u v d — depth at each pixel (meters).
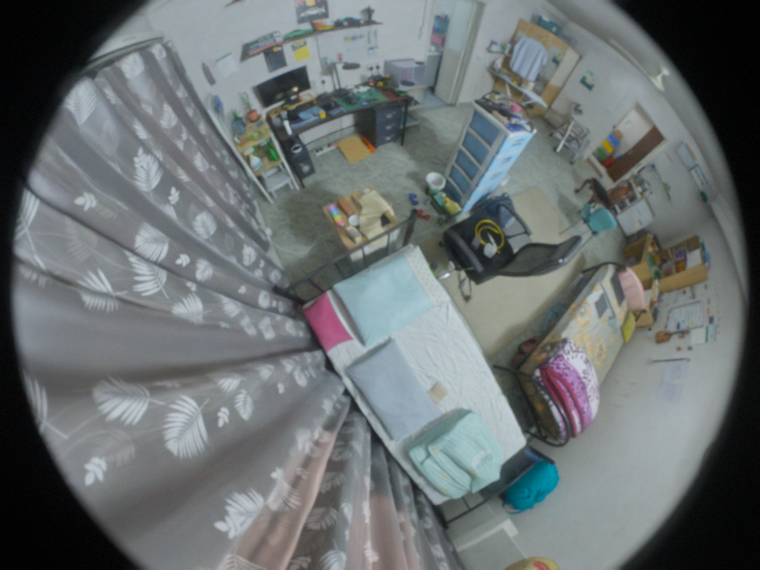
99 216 0.126
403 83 1.704
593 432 0.938
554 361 1.178
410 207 2.109
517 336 1.817
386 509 0.559
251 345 0.648
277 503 0.265
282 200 2.130
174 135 0.461
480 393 1.254
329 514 0.323
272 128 1.722
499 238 1.467
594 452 0.754
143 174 0.275
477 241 1.399
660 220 1.343
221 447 0.264
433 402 1.213
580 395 0.989
